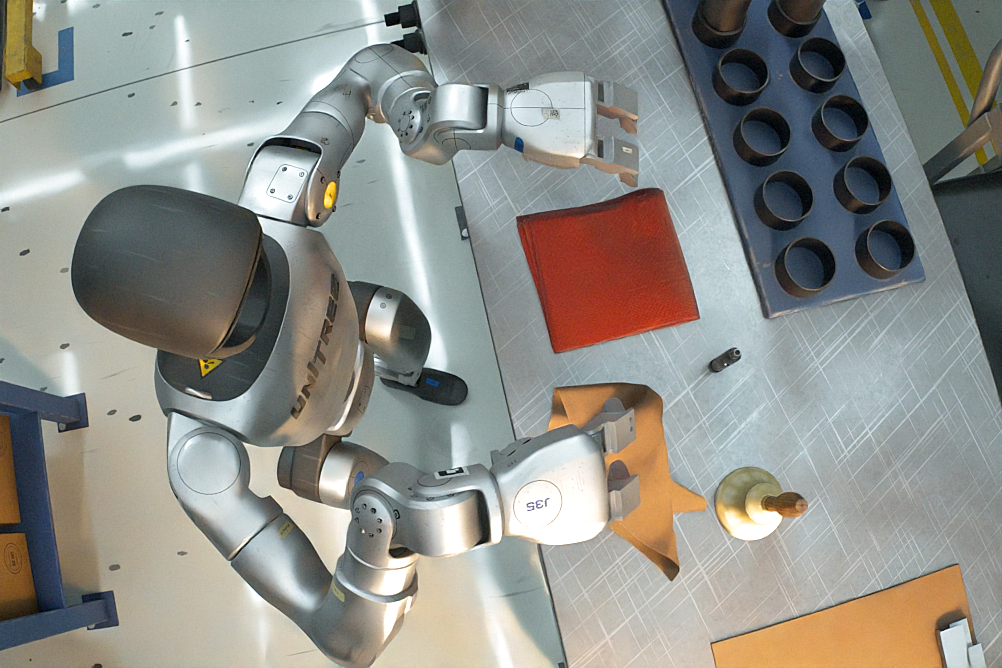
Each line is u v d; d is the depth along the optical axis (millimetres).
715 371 867
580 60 968
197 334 484
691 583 827
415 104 729
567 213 914
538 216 913
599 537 839
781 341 888
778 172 888
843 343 887
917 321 893
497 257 909
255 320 598
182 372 640
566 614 820
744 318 894
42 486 1525
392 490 555
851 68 970
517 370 880
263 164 702
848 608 816
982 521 839
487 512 589
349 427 1022
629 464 834
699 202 925
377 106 780
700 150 941
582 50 971
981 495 845
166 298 470
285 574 623
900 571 827
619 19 982
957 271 908
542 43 973
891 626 810
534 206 923
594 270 899
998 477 850
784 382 877
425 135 709
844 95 911
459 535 536
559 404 867
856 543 835
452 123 681
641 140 943
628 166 706
